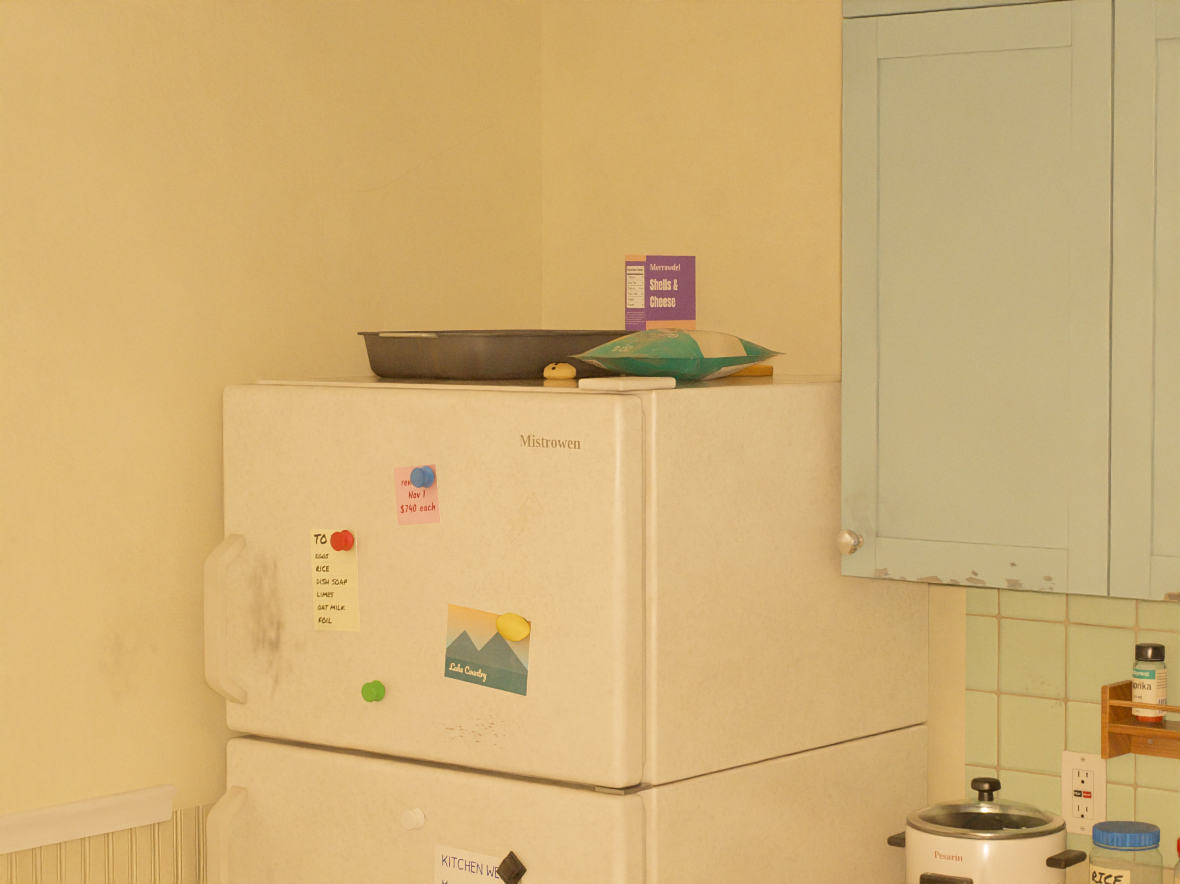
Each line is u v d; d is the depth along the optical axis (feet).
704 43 13.183
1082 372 10.728
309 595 11.583
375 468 11.292
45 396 11.413
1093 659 11.929
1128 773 11.842
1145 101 10.495
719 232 13.175
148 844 11.950
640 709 10.587
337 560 11.458
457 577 11.015
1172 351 10.497
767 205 12.981
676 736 10.777
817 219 12.795
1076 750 12.005
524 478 10.754
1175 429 10.504
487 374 11.882
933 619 12.474
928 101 11.168
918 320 11.248
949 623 12.419
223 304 12.193
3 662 11.286
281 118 12.437
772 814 11.319
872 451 11.395
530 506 10.740
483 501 10.903
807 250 12.841
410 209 13.137
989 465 11.057
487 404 10.865
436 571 11.090
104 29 11.598
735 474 11.031
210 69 12.084
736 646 11.077
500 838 10.926
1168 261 10.491
